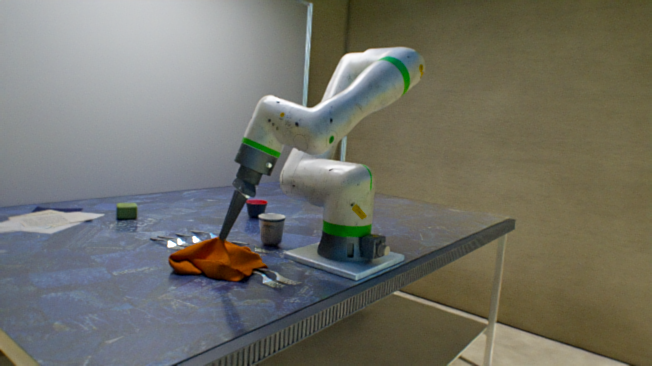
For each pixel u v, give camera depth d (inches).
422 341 76.62
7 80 61.30
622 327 91.43
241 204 44.68
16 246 46.37
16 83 62.17
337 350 71.72
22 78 62.65
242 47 92.37
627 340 91.04
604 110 90.84
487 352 84.43
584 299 95.37
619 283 91.24
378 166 124.85
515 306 104.34
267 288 39.51
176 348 28.53
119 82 73.40
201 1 83.35
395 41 118.99
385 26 120.55
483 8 104.31
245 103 95.03
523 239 102.24
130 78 74.75
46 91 65.22
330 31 122.81
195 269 41.72
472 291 110.50
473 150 108.00
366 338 76.37
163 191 82.49
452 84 110.13
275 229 51.83
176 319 32.50
